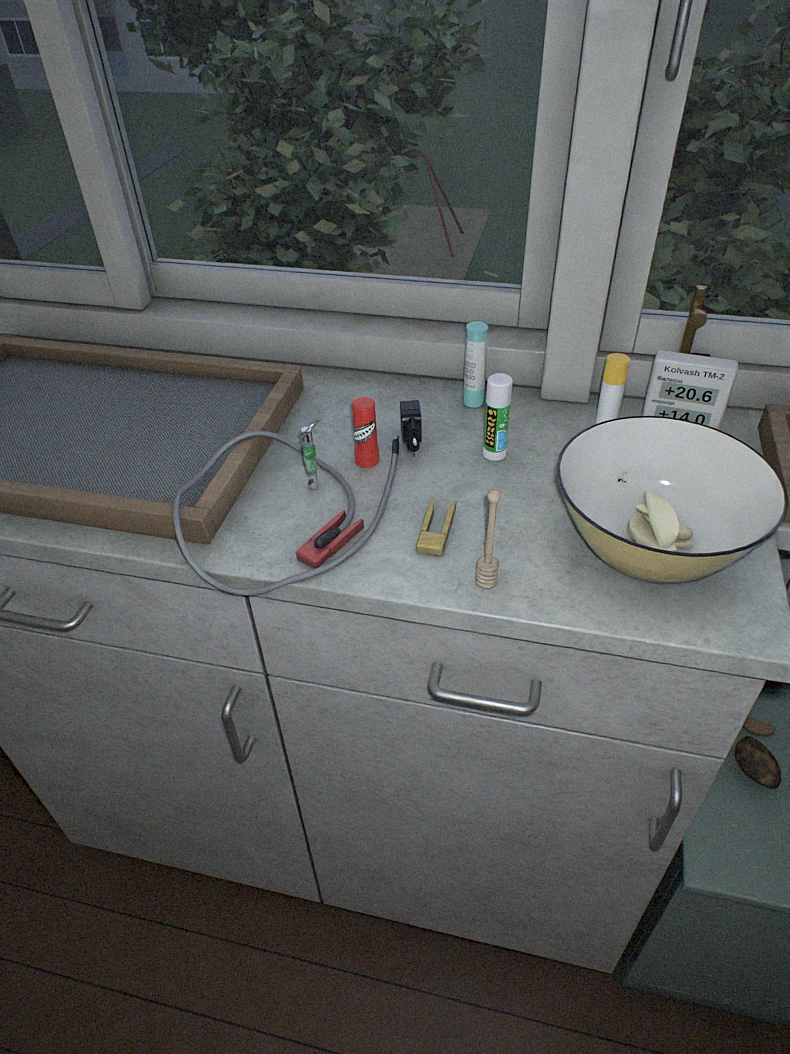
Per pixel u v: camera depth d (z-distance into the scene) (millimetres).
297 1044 1228
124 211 948
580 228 771
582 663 697
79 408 906
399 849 1069
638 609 664
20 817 1535
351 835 1076
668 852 896
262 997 1280
